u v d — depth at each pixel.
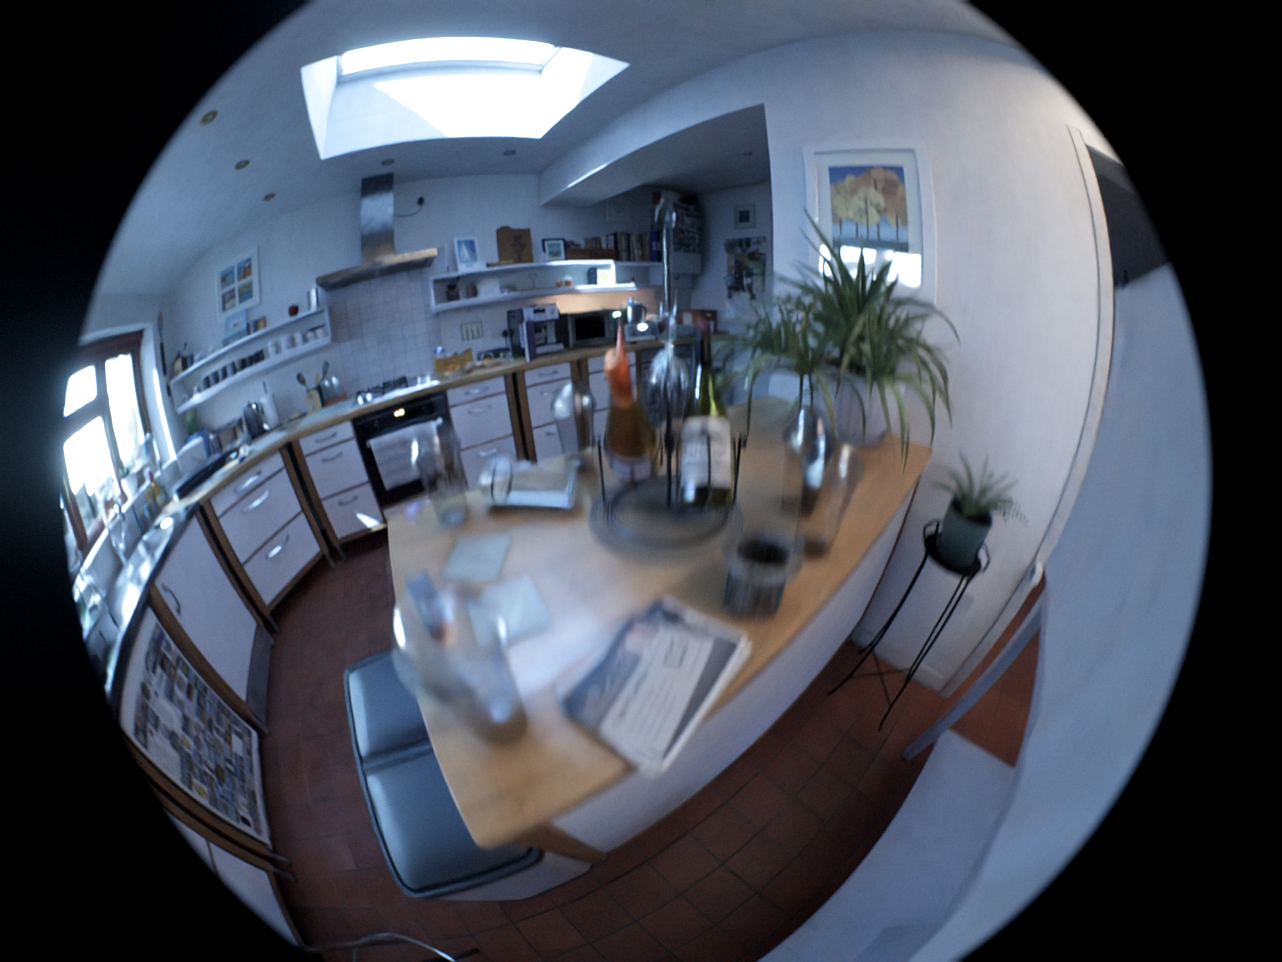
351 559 1.830
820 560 0.506
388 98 0.820
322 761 0.710
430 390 1.837
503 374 2.085
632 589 0.482
